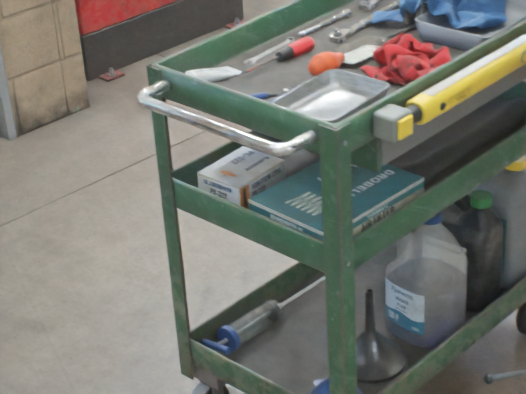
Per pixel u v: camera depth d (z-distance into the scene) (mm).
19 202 3656
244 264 3285
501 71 2270
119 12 4407
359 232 2261
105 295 3193
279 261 3288
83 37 4331
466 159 2540
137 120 4105
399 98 2147
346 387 2299
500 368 2832
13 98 3982
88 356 2964
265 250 3341
